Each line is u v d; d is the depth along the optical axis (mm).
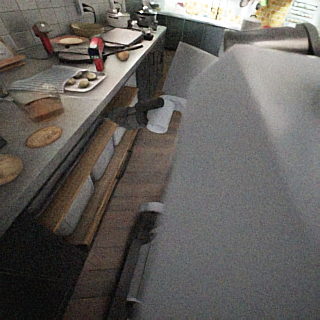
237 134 60
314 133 51
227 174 50
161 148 1404
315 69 116
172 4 3606
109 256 805
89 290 708
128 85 1205
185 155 70
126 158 1154
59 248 519
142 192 1080
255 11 3818
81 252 670
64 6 1086
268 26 3799
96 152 715
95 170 894
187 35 3421
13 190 339
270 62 112
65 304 602
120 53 930
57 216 509
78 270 665
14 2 779
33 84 601
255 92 74
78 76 714
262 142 51
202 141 70
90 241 751
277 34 223
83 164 660
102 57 874
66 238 740
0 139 390
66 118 524
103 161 972
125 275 659
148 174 1190
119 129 1167
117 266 783
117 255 813
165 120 431
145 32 1432
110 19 1433
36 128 472
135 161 1255
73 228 747
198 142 71
